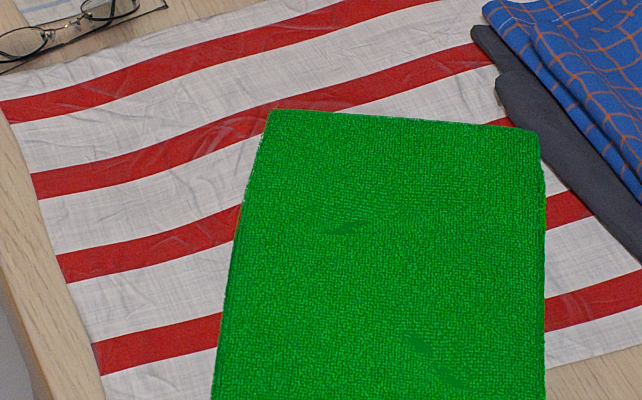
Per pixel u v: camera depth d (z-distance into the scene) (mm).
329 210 775
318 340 724
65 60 986
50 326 852
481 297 745
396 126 806
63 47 993
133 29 1005
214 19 1009
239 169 926
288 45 995
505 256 759
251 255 752
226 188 916
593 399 824
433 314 737
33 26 981
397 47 995
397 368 719
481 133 807
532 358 726
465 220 772
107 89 968
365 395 709
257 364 715
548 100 944
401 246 761
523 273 755
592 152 918
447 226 771
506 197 782
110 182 918
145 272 875
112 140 940
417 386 714
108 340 844
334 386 710
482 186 786
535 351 729
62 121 950
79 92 966
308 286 742
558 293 868
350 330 729
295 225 767
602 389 828
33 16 1008
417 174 787
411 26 1007
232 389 706
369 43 997
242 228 764
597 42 972
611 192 897
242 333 725
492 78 977
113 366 833
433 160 793
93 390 825
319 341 724
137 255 883
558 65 929
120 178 921
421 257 757
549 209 907
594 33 981
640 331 851
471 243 764
